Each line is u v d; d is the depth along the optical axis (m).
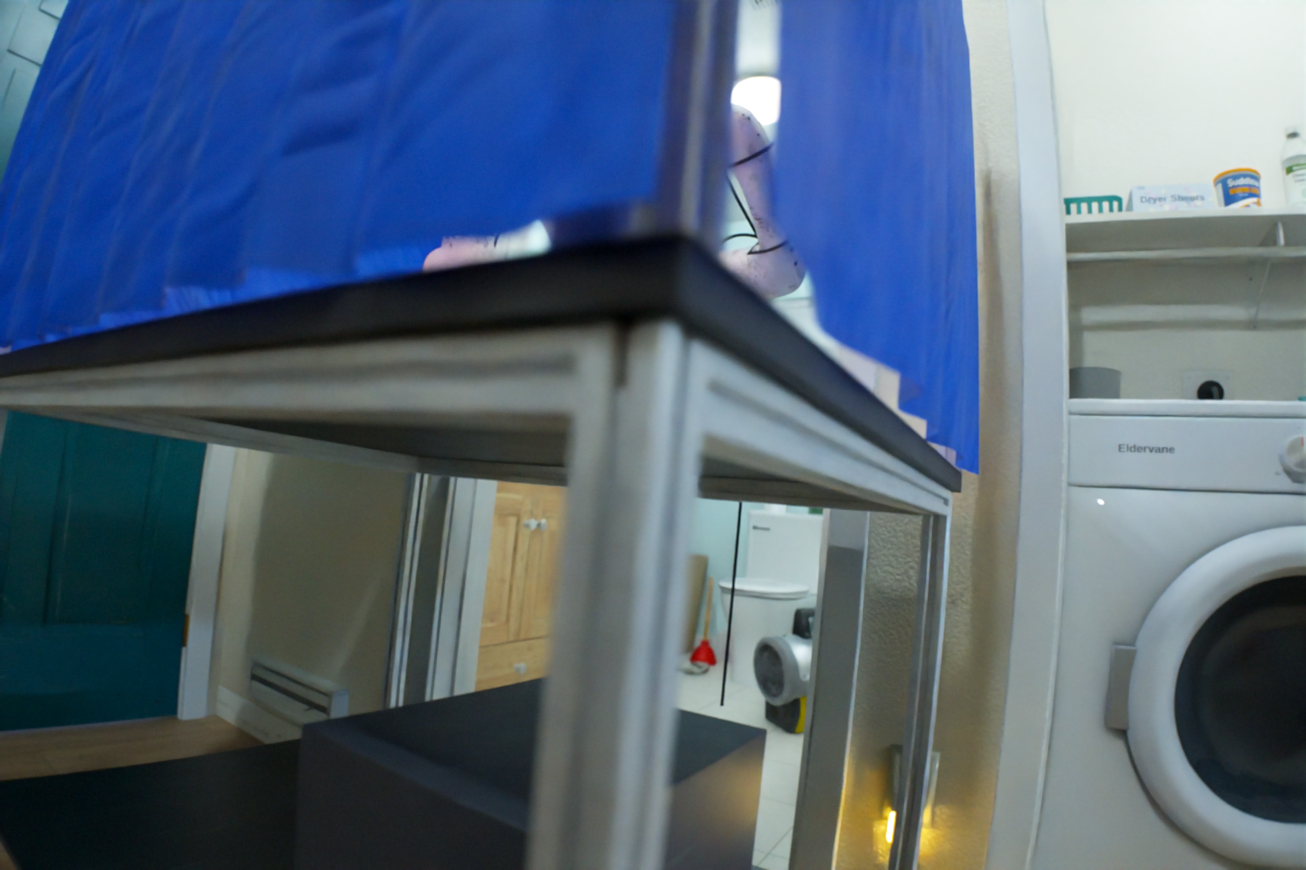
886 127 0.390
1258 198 1.310
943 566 0.856
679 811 0.528
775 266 0.936
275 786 0.957
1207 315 1.509
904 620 0.985
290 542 1.719
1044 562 0.892
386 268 1.381
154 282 0.401
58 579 1.438
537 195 0.232
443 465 1.353
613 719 0.212
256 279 1.143
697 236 0.225
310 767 0.531
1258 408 0.861
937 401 0.544
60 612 1.434
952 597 0.958
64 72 0.678
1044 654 0.870
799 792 1.127
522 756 0.547
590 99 0.219
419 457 1.382
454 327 0.271
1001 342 0.983
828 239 0.321
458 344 0.276
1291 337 1.401
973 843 0.877
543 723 0.225
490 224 0.244
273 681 1.600
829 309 0.324
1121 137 1.667
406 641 1.354
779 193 0.213
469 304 0.262
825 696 1.005
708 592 3.420
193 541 1.752
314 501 1.694
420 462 1.378
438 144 0.256
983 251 1.016
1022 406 0.941
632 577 0.217
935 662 0.840
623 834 0.208
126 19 0.607
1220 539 0.863
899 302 0.385
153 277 0.401
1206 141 1.554
